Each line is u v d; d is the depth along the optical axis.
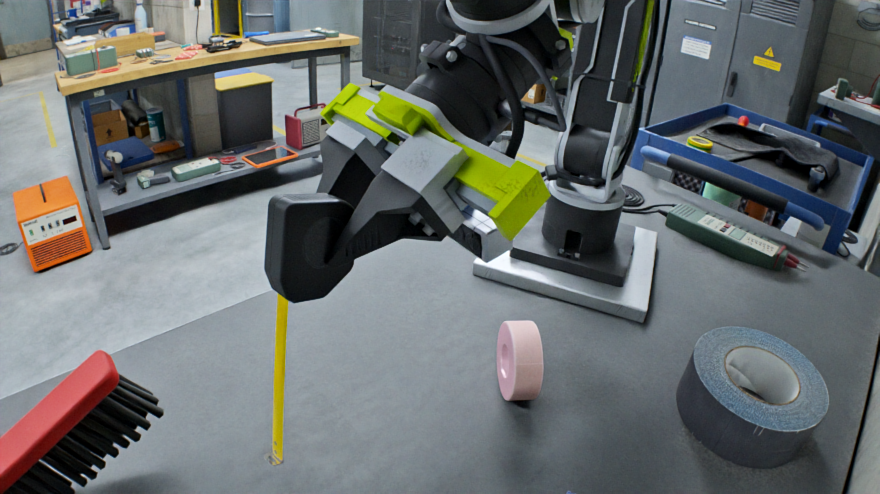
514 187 0.246
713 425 0.391
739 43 2.377
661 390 0.463
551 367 0.488
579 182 0.570
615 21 0.501
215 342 0.486
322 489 0.357
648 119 2.983
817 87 2.753
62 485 0.292
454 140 0.284
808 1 2.020
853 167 1.083
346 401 0.436
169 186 2.348
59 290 1.853
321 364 0.474
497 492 0.365
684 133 1.128
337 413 0.424
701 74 2.604
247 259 2.162
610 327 0.545
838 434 0.402
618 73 0.511
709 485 0.366
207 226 2.390
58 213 1.910
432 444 0.402
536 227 0.664
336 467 0.376
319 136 2.888
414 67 4.267
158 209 2.517
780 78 2.273
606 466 0.387
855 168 1.078
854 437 0.398
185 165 2.465
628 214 0.794
